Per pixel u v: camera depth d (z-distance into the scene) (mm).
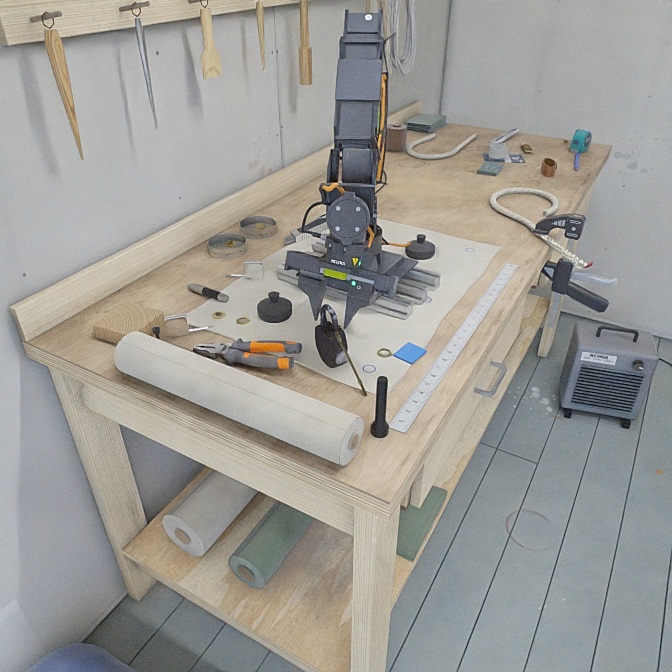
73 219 1093
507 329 1256
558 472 1927
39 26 915
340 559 1402
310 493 935
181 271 1278
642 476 1912
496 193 1619
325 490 814
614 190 2368
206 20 1151
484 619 1513
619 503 1821
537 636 1476
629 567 1636
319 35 1614
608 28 2110
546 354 2444
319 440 780
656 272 2443
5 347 1045
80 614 1427
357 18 936
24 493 1174
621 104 2207
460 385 950
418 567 1638
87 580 1414
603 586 1589
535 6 2190
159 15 1106
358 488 774
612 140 2282
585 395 2080
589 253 2544
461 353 1024
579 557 1663
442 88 2517
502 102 2417
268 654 1441
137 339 941
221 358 1013
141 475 1480
